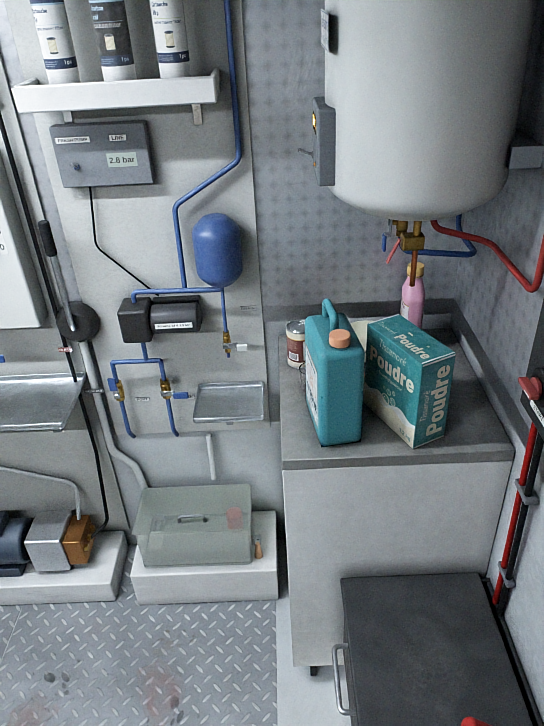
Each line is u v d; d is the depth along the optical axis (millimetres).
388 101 965
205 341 1699
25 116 1369
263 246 1554
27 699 1744
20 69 1315
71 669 1814
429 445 1267
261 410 1682
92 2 1144
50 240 1450
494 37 907
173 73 1209
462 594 1387
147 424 1868
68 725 1677
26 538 1910
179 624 1923
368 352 1312
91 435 1856
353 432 1261
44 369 1746
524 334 1174
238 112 1341
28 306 1544
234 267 1460
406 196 1037
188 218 1496
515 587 1283
